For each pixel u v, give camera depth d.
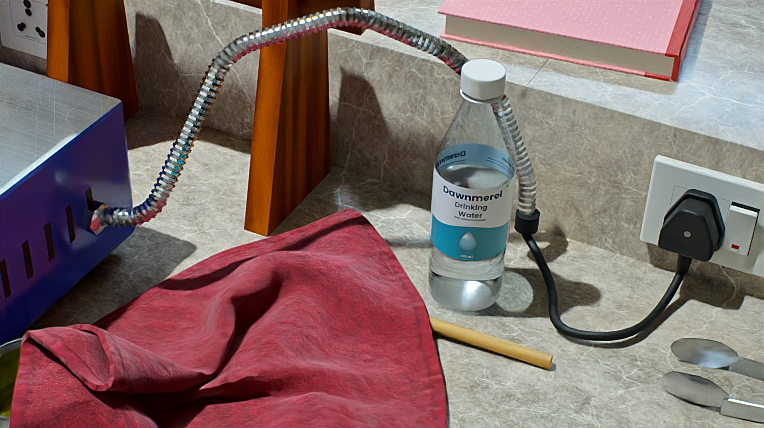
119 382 0.892
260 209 1.141
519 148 1.081
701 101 1.084
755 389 1.011
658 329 1.065
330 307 1.043
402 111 1.170
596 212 1.131
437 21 1.183
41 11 1.298
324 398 0.958
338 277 1.050
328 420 0.941
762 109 1.077
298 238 1.138
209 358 0.986
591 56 1.124
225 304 1.014
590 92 1.090
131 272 1.103
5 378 0.940
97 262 1.078
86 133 1.009
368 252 1.101
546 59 1.133
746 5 1.229
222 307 1.013
